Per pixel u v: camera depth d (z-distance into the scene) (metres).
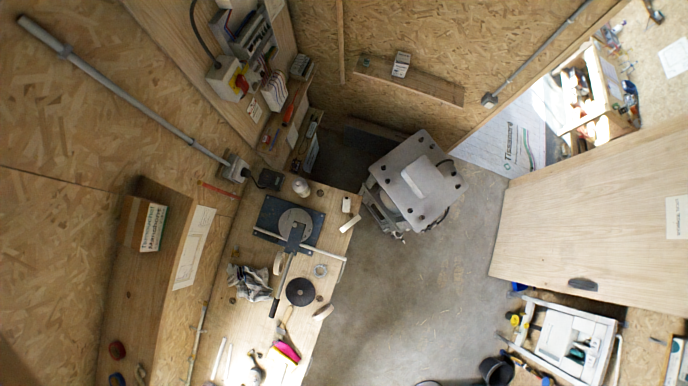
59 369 0.270
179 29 0.435
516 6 0.567
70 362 0.300
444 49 0.902
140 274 0.438
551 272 1.202
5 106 0.162
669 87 1.139
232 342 1.009
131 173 0.459
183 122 0.599
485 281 1.931
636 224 0.705
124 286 0.430
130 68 0.363
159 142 0.528
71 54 0.225
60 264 0.292
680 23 0.961
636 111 1.474
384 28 0.907
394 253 1.988
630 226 0.737
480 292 1.909
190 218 0.482
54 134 0.248
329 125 2.114
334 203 1.167
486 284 1.924
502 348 1.779
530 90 2.391
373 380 1.738
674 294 0.447
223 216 1.027
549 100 2.378
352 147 2.179
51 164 0.254
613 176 0.905
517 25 0.632
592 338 0.893
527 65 0.771
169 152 0.579
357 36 1.004
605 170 0.970
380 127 1.775
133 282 0.433
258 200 1.165
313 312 1.056
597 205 0.984
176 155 0.613
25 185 0.214
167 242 0.457
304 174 2.120
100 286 0.400
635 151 0.776
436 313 1.875
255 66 0.731
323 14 0.920
